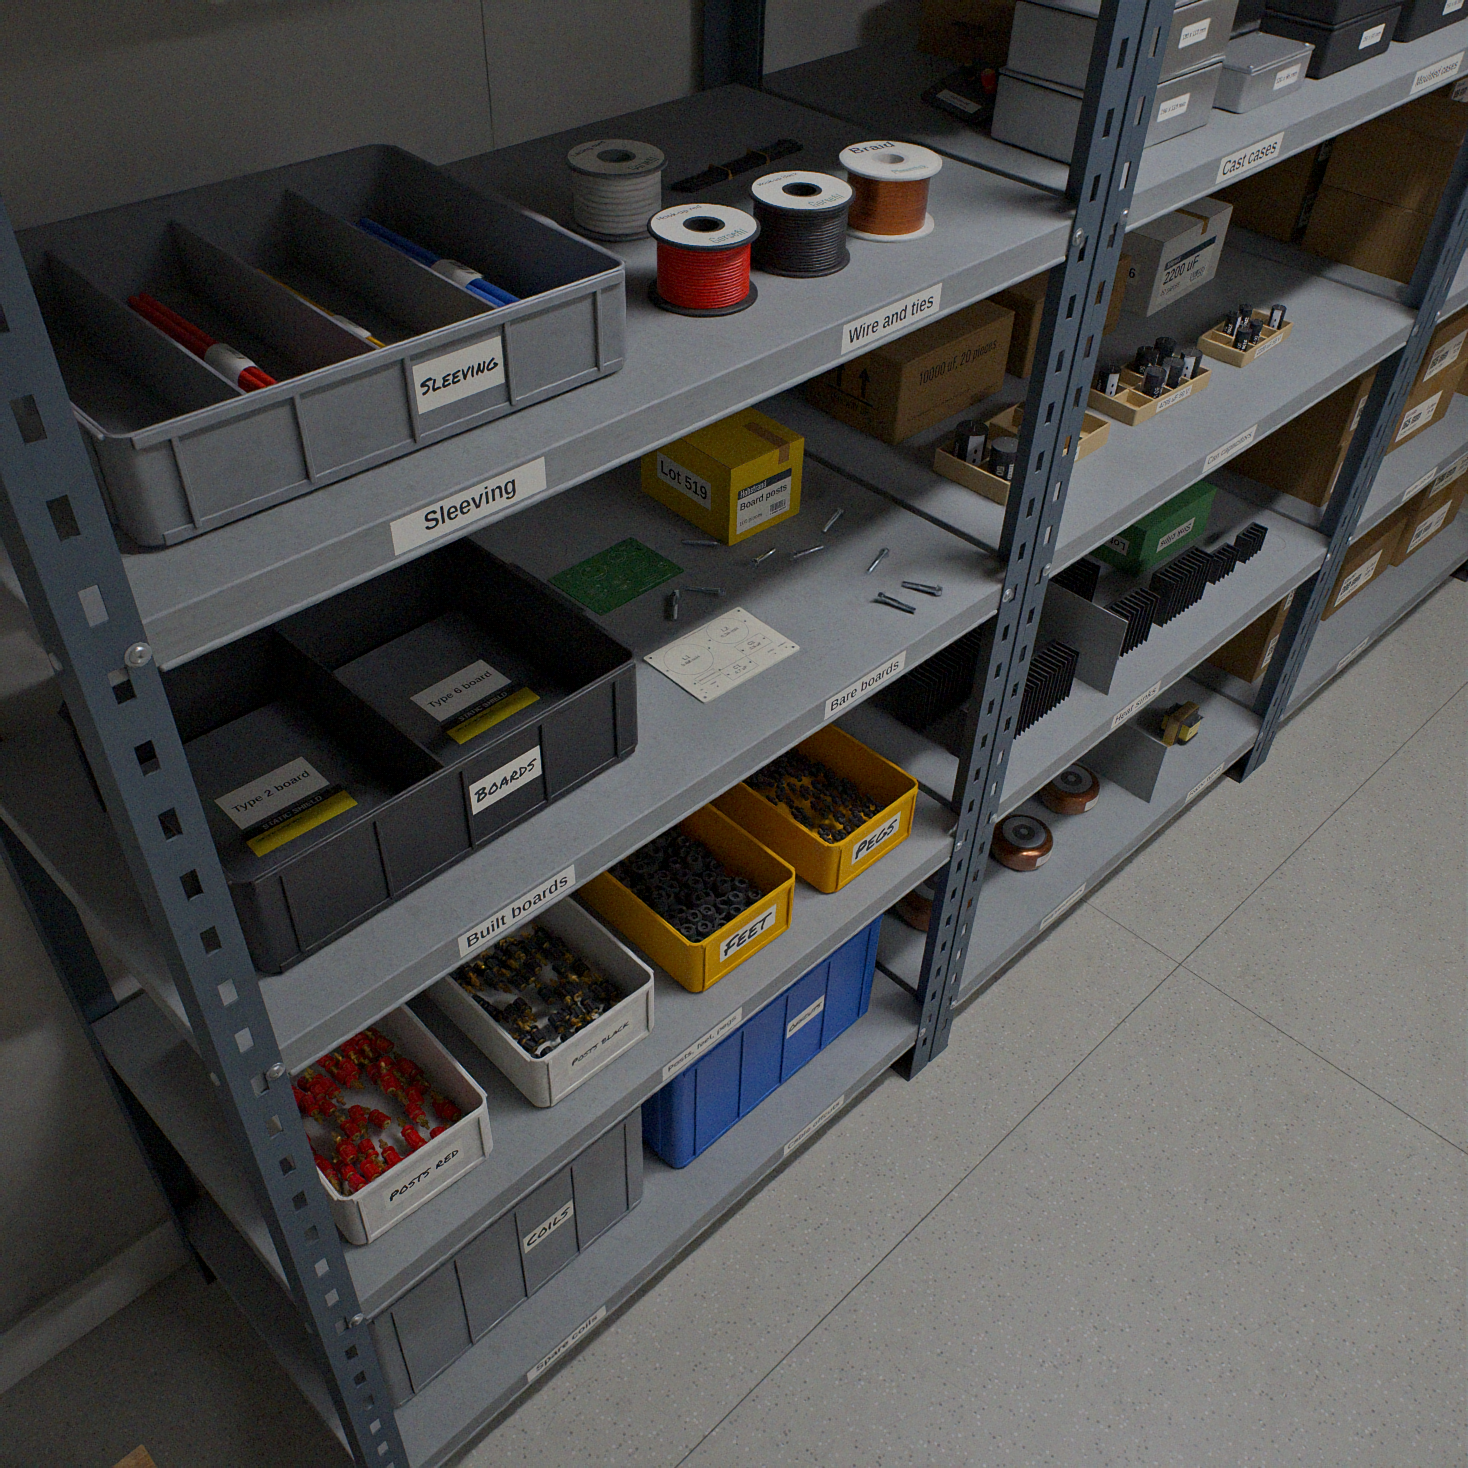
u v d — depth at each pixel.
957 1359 1.643
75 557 0.655
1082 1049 1.976
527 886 1.056
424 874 1.047
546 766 1.086
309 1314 1.145
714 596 1.342
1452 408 2.421
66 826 1.090
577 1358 1.631
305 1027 0.954
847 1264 1.726
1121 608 1.837
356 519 0.776
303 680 1.162
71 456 0.629
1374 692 2.596
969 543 1.423
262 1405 1.584
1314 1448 1.581
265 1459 1.541
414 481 0.807
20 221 0.995
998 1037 1.988
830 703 1.242
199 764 1.102
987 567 1.391
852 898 1.537
